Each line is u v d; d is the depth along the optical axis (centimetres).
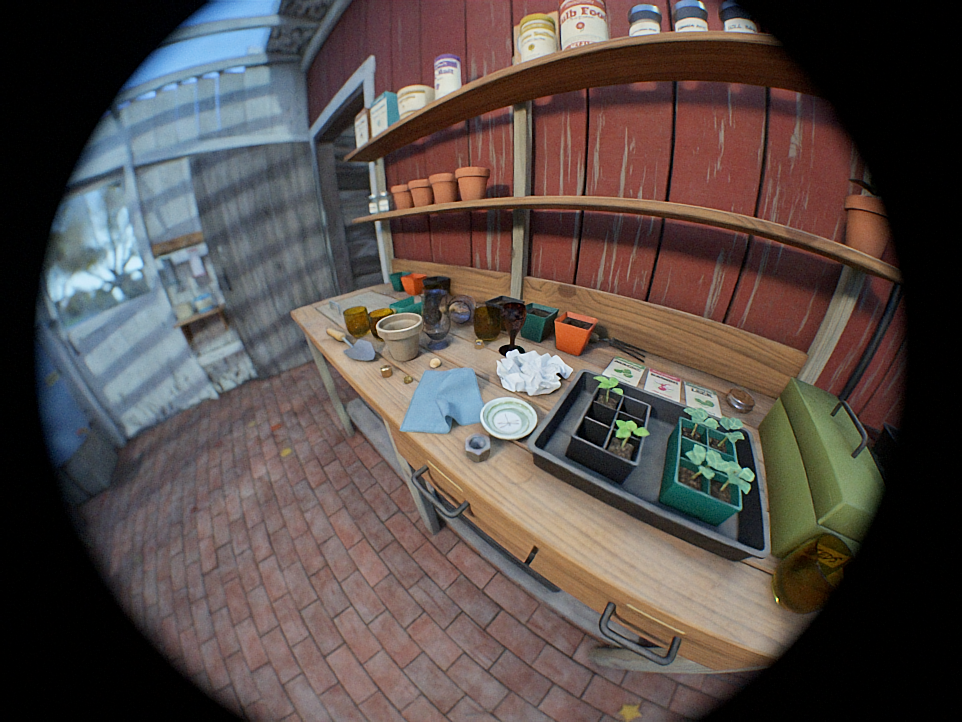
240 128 114.6
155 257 103.9
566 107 49.5
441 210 69.2
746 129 25.7
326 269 202.4
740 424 24.5
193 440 122.9
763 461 26.2
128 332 100.5
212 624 40.3
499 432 38.2
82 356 69.9
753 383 41.4
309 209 171.7
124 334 98.0
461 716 32.9
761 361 38.9
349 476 117.3
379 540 88.7
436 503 37.2
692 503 21.9
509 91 45.1
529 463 33.8
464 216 90.1
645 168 45.3
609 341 62.7
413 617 62.4
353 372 55.8
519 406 42.7
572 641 52.1
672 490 23.4
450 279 103.7
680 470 24.9
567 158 56.8
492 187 76.7
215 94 86.5
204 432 131.5
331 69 103.7
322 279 203.2
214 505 87.2
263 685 28.9
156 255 102.2
